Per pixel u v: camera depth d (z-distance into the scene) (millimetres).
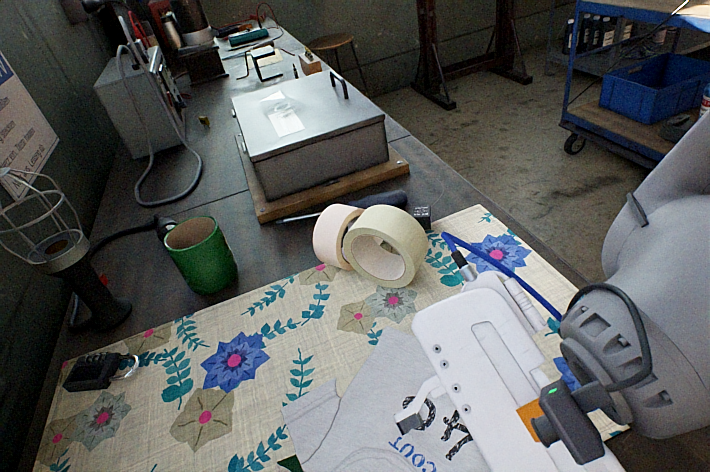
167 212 840
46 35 1097
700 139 304
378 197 696
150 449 444
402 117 3071
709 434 364
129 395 504
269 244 694
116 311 607
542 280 529
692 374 244
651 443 366
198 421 460
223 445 433
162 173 991
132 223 831
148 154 1081
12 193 704
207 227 634
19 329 611
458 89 3292
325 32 3086
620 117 2025
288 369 492
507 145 2489
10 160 732
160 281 669
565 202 1984
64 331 617
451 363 306
